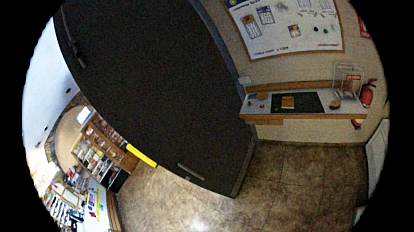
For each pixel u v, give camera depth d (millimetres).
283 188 851
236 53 763
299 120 860
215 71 720
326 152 737
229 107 865
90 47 169
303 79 586
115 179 2183
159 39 388
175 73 474
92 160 1893
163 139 432
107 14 166
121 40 259
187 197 1375
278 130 1138
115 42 243
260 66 741
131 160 2697
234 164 970
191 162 552
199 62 596
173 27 435
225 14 538
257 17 451
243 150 1138
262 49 618
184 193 1454
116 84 279
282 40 482
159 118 420
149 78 378
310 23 263
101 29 177
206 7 537
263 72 765
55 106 706
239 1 408
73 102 1470
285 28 406
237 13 490
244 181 1199
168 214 1216
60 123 1170
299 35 379
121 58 278
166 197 1511
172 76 462
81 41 129
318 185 577
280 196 802
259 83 863
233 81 921
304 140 980
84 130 1769
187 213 1148
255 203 903
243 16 491
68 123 1457
